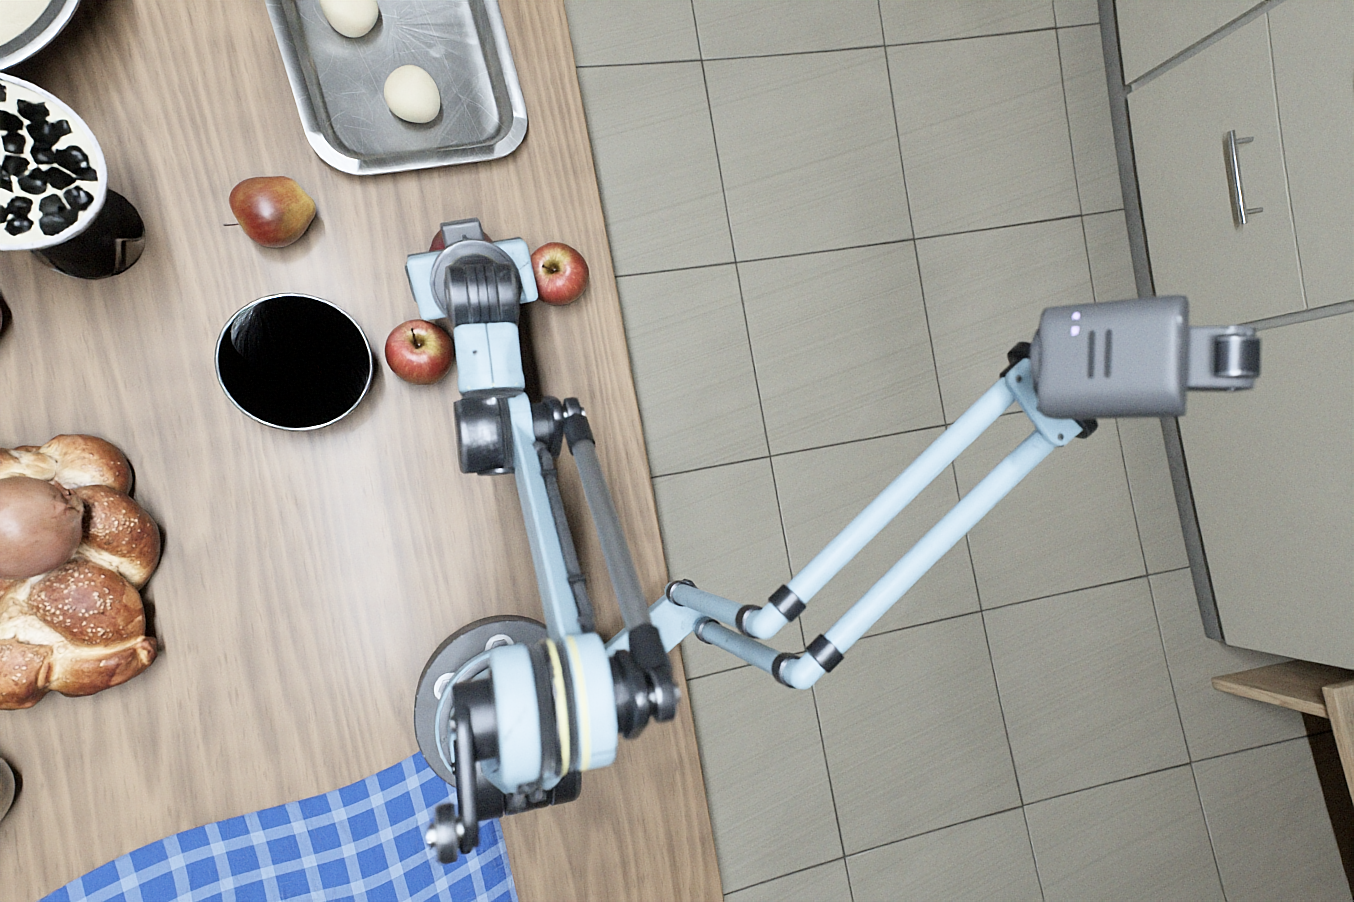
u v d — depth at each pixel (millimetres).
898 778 1939
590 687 466
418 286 758
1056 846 2024
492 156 920
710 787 1834
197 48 881
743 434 1888
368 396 901
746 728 1859
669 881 955
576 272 899
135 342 854
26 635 783
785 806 1872
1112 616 2090
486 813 680
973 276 2044
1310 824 2182
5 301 833
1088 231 2123
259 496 873
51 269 842
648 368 1842
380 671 892
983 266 2052
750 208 1916
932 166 2030
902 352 1992
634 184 1853
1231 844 2130
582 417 642
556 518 594
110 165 858
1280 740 2177
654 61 1876
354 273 903
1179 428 2099
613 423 962
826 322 1949
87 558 794
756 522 1886
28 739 823
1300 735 2191
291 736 871
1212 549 2031
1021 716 2020
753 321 1906
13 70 845
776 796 1868
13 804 819
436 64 933
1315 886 2174
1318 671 2103
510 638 877
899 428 1981
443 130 931
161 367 858
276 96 895
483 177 940
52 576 772
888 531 1963
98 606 777
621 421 965
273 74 895
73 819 828
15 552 712
